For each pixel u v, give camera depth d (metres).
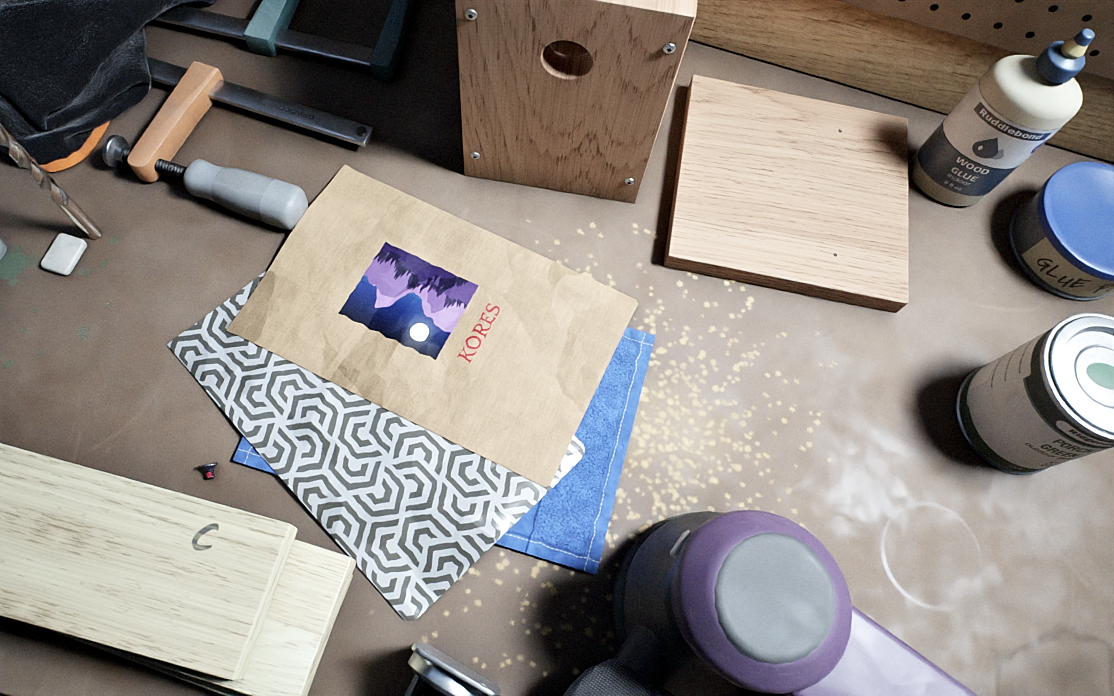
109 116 0.588
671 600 0.396
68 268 0.540
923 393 0.566
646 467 0.528
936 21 0.581
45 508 0.431
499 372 0.537
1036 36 0.568
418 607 0.480
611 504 0.512
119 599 0.417
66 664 0.453
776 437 0.544
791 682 0.367
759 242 0.580
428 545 0.492
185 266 0.554
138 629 0.412
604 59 0.463
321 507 0.494
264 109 0.592
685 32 0.434
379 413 0.520
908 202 0.629
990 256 0.616
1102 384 0.471
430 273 0.562
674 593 0.386
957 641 0.502
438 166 0.603
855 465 0.541
